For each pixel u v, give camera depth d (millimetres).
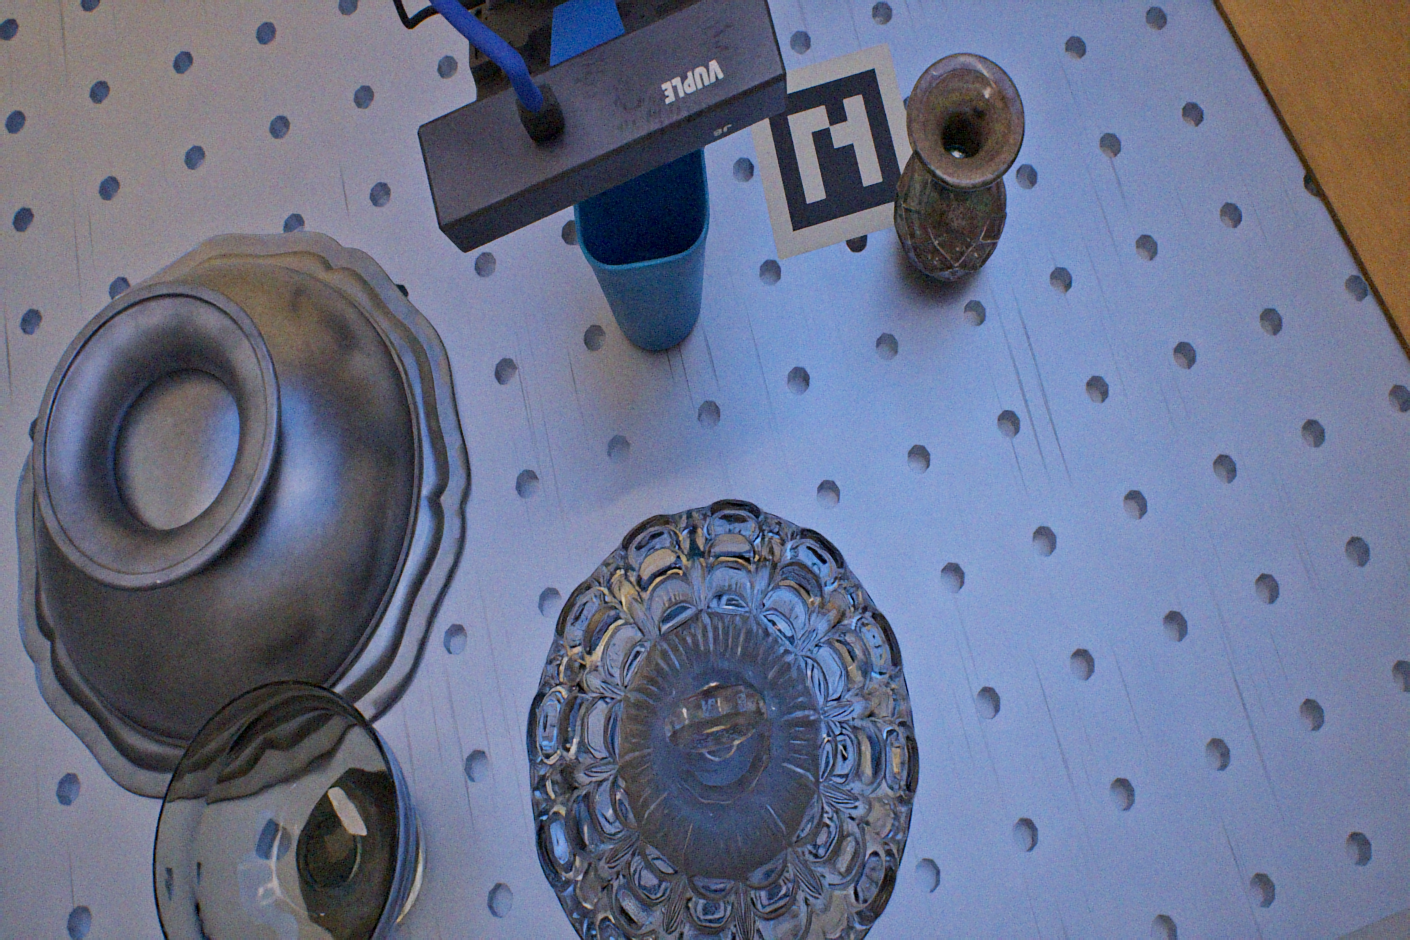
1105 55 633
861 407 587
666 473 581
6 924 536
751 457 582
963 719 546
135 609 510
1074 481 573
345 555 529
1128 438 578
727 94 360
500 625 564
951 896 526
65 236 625
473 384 596
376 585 544
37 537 540
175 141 638
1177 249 603
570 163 362
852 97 631
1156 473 573
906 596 562
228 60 650
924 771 541
